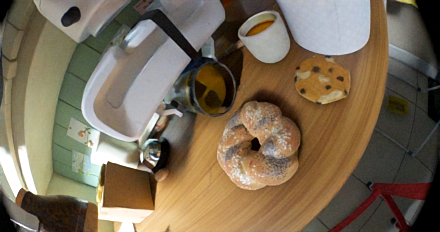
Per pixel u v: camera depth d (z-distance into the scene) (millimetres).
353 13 53
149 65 106
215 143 177
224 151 128
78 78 251
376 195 216
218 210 127
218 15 137
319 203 69
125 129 109
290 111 124
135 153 342
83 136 317
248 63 201
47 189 183
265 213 95
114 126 97
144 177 254
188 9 109
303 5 80
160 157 244
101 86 73
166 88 130
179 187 185
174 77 132
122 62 83
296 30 122
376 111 58
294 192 88
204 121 213
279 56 141
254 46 138
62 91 230
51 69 140
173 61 123
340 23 69
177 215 160
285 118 108
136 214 186
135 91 105
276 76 154
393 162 254
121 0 54
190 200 159
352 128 73
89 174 371
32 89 91
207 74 175
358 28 62
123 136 107
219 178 148
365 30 60
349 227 302
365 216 261
